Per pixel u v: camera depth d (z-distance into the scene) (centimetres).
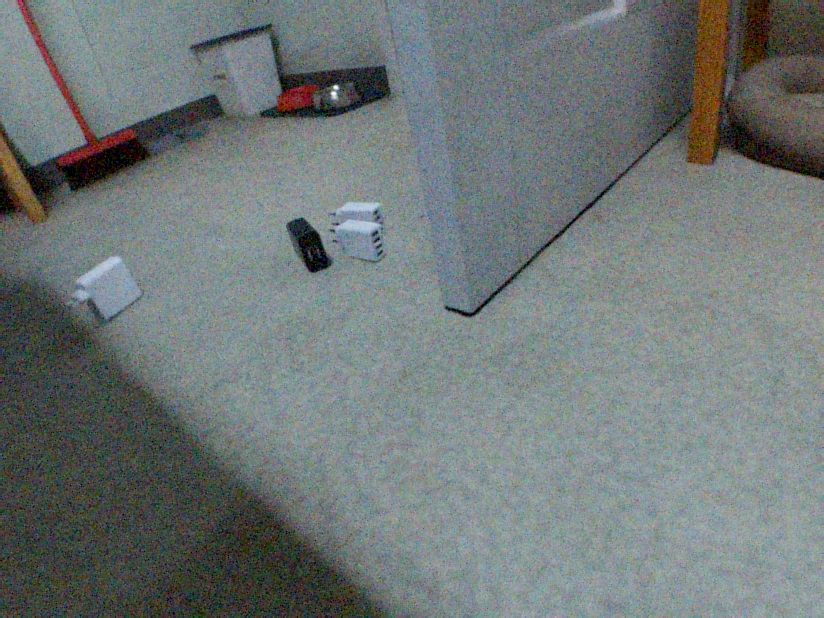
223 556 35.9
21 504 43.6
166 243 91.5
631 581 29.1
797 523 29.3
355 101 159.0
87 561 37.3
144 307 71.7
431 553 33.3
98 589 35.1
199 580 34.6
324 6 161.8
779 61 78.7
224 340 60.1
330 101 156.8
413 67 39.9
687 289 50.9
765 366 40.4
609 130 67.5
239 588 33.6
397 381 48.1
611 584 29.2
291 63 190.2
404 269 65.8
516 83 47.5
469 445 40.2
